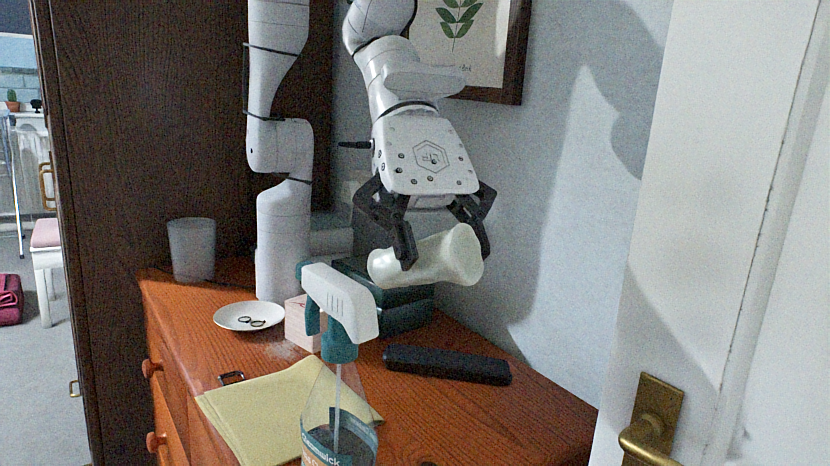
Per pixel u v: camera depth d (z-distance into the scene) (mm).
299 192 906
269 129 862
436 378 775
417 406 706
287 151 877
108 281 1118
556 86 755
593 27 694
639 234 488
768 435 425
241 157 1205
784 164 390
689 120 439
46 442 1862
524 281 850
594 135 712
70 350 2454
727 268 429
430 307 922
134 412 1222
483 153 896
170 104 1094
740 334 429
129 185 1092
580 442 657
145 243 1139
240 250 1262
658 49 625
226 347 821
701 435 463
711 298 442
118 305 1141
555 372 815
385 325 866
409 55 608
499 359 800
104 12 991
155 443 1012
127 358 1181
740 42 402
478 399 730
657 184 468
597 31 690
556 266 791
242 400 681
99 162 1051
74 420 1983
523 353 869
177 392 860
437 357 788
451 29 904
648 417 488
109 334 1147
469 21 865
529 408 717
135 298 1157
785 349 409
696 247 447
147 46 1044
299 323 827
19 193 3916
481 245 535
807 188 386
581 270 754
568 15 724
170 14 1051
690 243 451
